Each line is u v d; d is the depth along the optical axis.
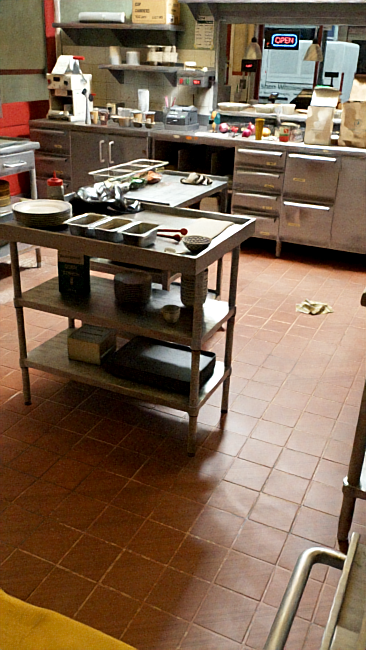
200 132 4.885
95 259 3.009
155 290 2.615
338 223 4.466
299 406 2.777
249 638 1.662
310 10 4.638
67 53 5.659
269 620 1.717
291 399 2.832
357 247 4.473
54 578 1.828
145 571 1.864
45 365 2.560
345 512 1.948
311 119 4.309
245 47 9.213
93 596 1.772
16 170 3.912
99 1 5.335
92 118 5.185
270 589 1.817
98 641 0.717
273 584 1.834
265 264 4.661
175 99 5.373
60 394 2.803
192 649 1.625
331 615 0.804
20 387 2.849
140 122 5.000
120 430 2.552
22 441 2.461
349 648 0.756
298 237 4.640
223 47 5.107
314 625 1.706
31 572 1.845
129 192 2.893
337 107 5.208
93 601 1.756
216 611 1.738
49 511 2.091
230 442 2.500
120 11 5.287
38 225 2.275
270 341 3.400
